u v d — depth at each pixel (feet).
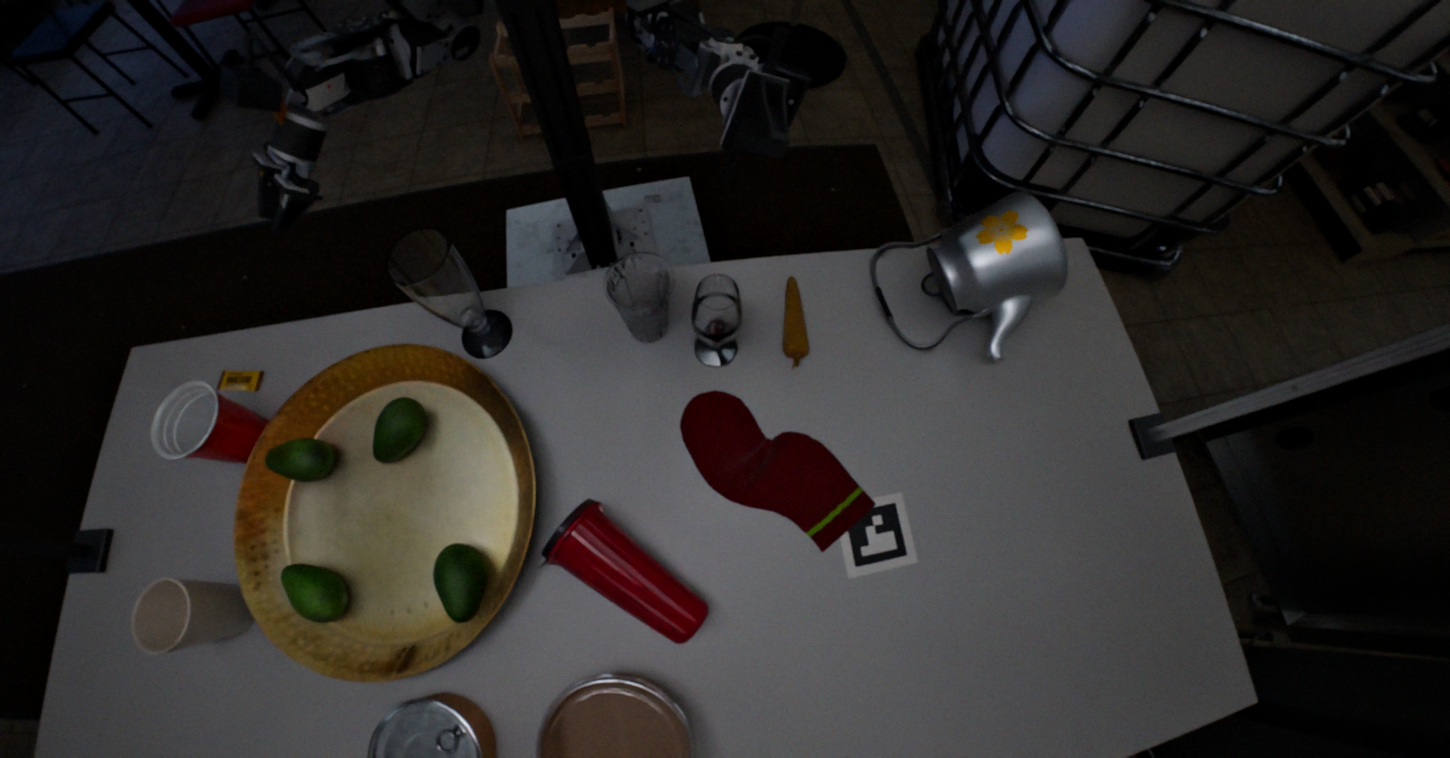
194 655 1.506
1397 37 2.495
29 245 5.332
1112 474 1.912
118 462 1.772
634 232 3.552
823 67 6.567
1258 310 5.456
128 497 1.717
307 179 1.645
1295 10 2.553
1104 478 1.905
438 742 1.365
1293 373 5.107
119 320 4.881
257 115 6.306
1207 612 1.685
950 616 1.698
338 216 5.513
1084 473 1.913
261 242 5.354
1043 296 1.882
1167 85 3.300
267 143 1.755
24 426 4.296
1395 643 2.793
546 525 1.790
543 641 1.631
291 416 1.788
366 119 6.221
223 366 1.975
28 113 6.482
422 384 1.978
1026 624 1.683
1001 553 1.787
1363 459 3.140
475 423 1.925
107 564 1.603
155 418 1.479
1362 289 5.714
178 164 5.925
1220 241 5.880
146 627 1.285
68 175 5.865
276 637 1.444
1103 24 3.056
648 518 1.817
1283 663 2.976
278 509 1.723
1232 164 3.757
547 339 2.075
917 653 1.647
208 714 1.431
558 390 1.992
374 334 2.062
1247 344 5.243
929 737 1.532
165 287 5.078
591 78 6.517
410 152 5.956
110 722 1.379
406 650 1.550
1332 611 3.446
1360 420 3.133
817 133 6.178
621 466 1.887
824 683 1.607
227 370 1.956
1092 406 2.030
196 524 1.698
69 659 1.447
